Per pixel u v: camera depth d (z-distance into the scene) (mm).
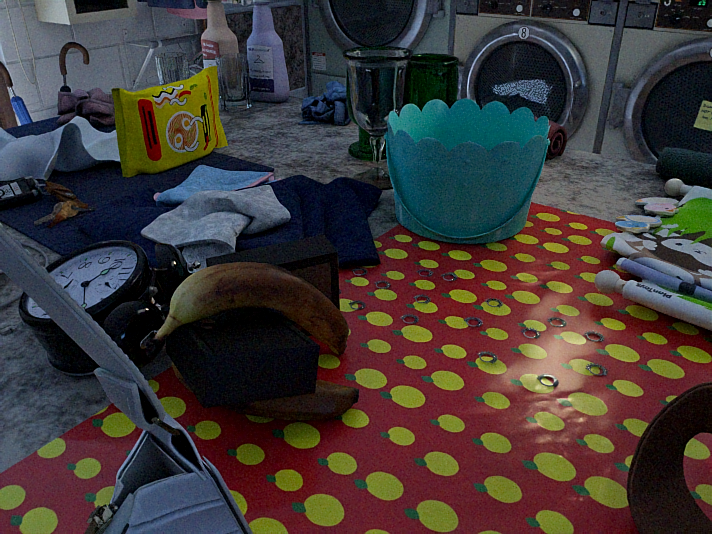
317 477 400
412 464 409
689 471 398
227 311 470
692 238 679
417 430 437
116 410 458
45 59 2408
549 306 578
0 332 494
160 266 509
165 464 237
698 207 756
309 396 431
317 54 3569
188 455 213
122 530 207
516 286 611
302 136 1074
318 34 3504
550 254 671
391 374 492
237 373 386
